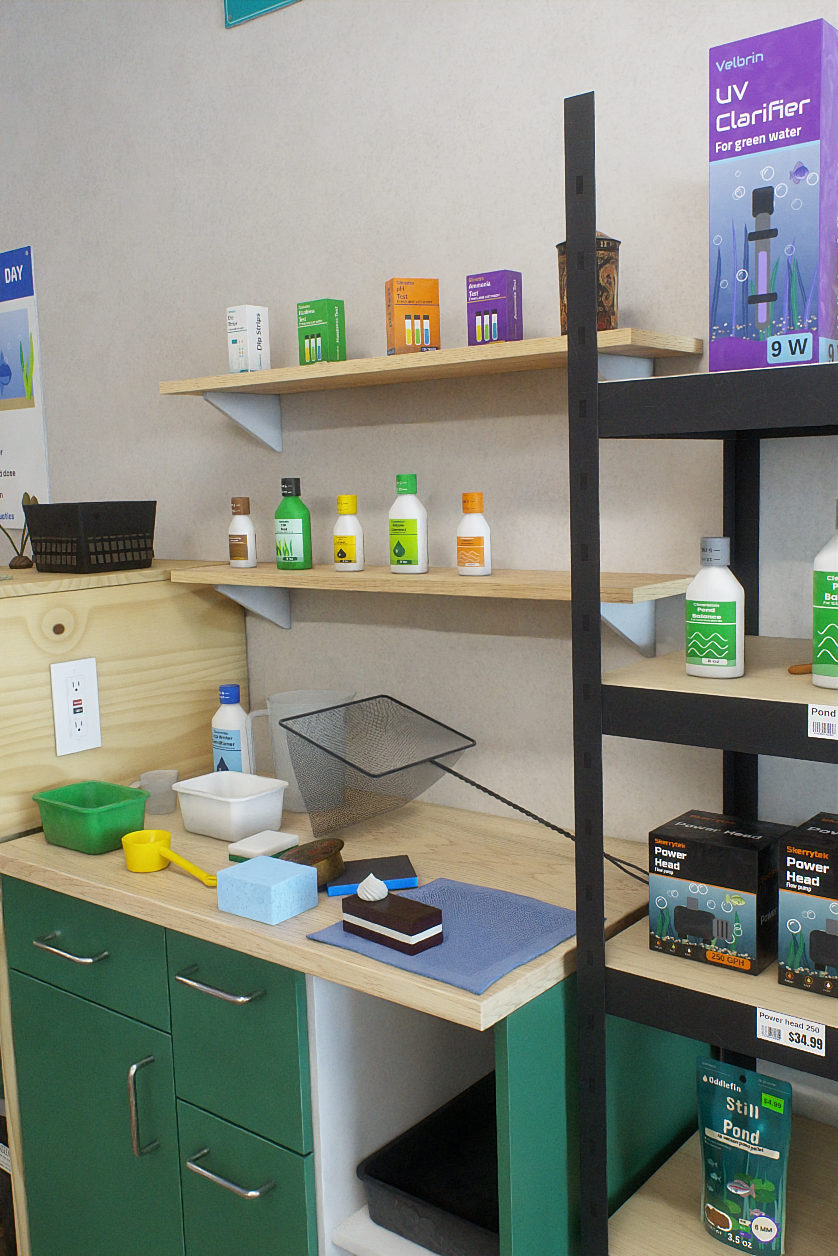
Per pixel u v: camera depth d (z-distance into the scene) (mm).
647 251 1641
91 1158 1789
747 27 1518
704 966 1312
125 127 2291
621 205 1658
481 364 1654
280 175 2053
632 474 1697
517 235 1769
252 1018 1513
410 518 1797
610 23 1635
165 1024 1631
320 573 1882
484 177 1793
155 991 1636
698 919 1317
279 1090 1496
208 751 2186
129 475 2411
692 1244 1381
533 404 1787
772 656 1424
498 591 1620
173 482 2328
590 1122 1359
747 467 1583
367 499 2018
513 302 1667
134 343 2352
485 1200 1558
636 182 1639
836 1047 1164
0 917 1886
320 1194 1501
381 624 2032
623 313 1676
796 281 1204
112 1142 1748
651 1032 1545
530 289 1766
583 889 1327
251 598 2087
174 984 1607
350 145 1948
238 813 1796
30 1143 1897
